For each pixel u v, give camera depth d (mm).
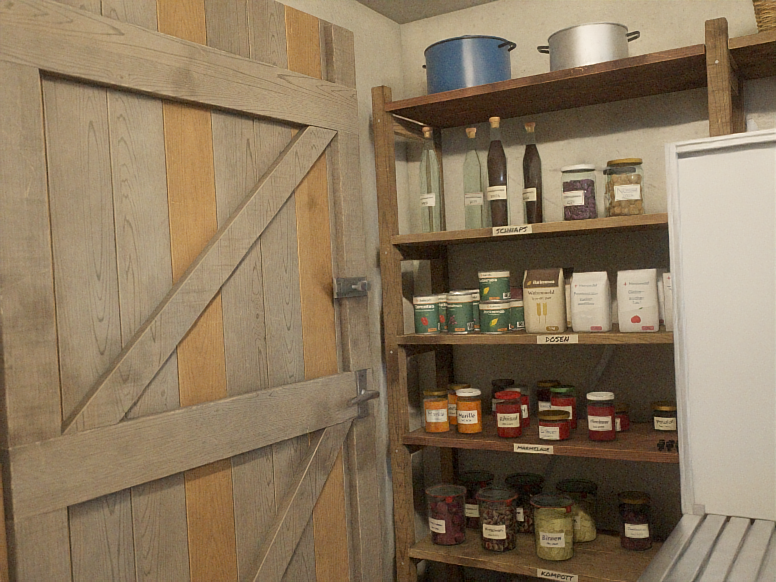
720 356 1450
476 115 2238
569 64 1934
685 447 1473
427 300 2113
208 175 1592
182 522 1505
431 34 2441
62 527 1263
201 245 1570
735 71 1951
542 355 2302
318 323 1873
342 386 1897
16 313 1210
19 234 1219
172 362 1498
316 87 1852
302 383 1774
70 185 1327
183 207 1534
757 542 1311
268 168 1740
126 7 1436
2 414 1201
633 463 2180
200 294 1528
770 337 1403
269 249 1737
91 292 1354
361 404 1948
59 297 1303
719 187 1438
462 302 2072
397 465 2148
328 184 1924
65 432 1275
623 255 2169
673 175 1462
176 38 1497
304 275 1835
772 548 1281
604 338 1839
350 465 1947
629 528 2020
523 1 2284
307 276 1844
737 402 1438
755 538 1331
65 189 1319
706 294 1458
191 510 1524
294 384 1753
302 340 1822
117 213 1404
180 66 1503
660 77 1897
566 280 2117
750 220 1412
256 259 1701
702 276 1461
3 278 1195
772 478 1412
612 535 2159
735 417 1441
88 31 1334
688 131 2068
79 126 1345
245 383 1660
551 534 1970
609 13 2159
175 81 1491
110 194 1393
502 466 2382
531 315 1978
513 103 2104
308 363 1836
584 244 2223
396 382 2138
